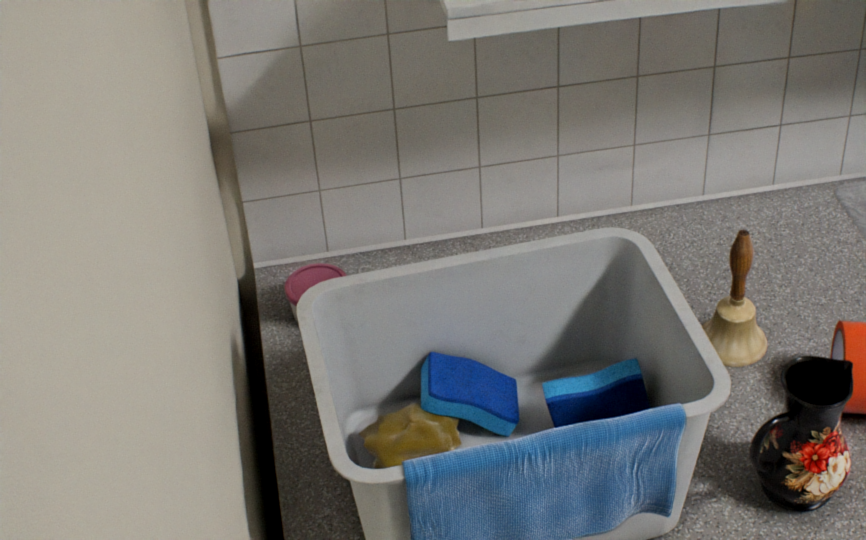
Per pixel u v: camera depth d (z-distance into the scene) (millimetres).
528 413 1320
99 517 439
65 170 478
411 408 1267
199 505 766
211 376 1003
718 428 1336
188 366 835
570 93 1512
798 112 1590
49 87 467
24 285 377
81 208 503
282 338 1484
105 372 502
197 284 1005
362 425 1319
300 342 1477
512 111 1514
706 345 1146
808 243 1570
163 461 635
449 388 1269
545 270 1284
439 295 1272
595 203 1625
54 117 469
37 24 458
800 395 1220
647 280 1250
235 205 1537
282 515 1276
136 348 602
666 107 1550
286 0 1370
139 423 573
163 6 1057
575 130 1547
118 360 541
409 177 1548
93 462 445
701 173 1625
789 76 1552
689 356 1166
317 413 1386
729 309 1395
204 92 1431
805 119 1599
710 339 1419
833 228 1591
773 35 1510
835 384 1201
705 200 1649
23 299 373
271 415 1387
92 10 613
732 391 1378
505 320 1309
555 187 1597
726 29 1493
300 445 1350
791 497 1215
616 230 1284
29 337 374
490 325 1308
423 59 1447
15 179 386
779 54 1529
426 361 1304
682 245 1579
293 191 1530
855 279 1511
